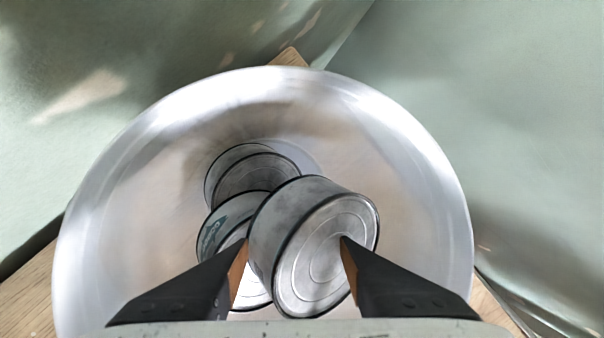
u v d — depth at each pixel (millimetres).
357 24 692
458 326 76
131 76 169
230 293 125
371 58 748
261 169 231
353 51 794
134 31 138
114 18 122
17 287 271
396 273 116
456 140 705
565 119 441
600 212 513
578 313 828
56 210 265
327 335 73
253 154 220
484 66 490
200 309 95
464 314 88
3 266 289
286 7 258
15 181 173
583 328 868
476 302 367
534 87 444
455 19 470
